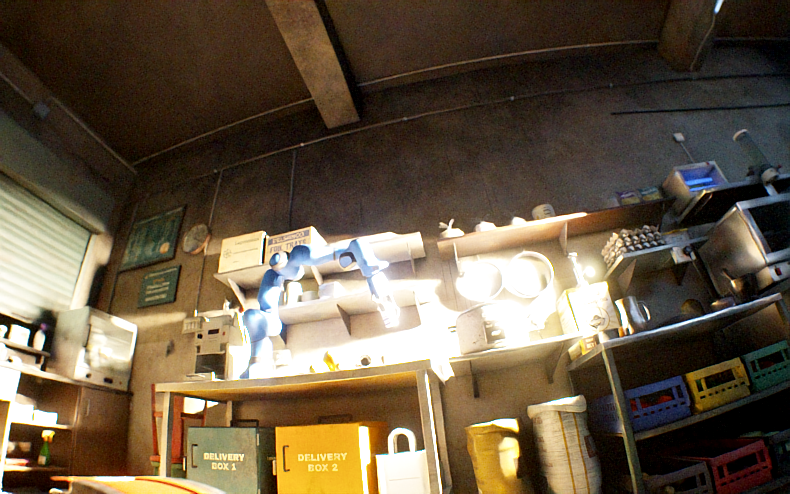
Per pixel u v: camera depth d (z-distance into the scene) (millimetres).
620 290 1823
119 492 420
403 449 1706
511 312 1516
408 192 2434
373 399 1858
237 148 3114
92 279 2668
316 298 1998
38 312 2026
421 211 2341
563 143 2361
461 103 2745
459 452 1644
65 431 1633
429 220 2296
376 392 1873
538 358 1660
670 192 1951
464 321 1566
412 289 1849
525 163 2346
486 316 1502
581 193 2151
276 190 2725
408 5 2335
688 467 935
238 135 3211
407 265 2183
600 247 1963
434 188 2404
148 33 2158
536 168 2310
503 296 1967
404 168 2541
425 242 2229
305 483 1231
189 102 2823
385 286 1659
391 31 2525
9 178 1910
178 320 2371
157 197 3099
